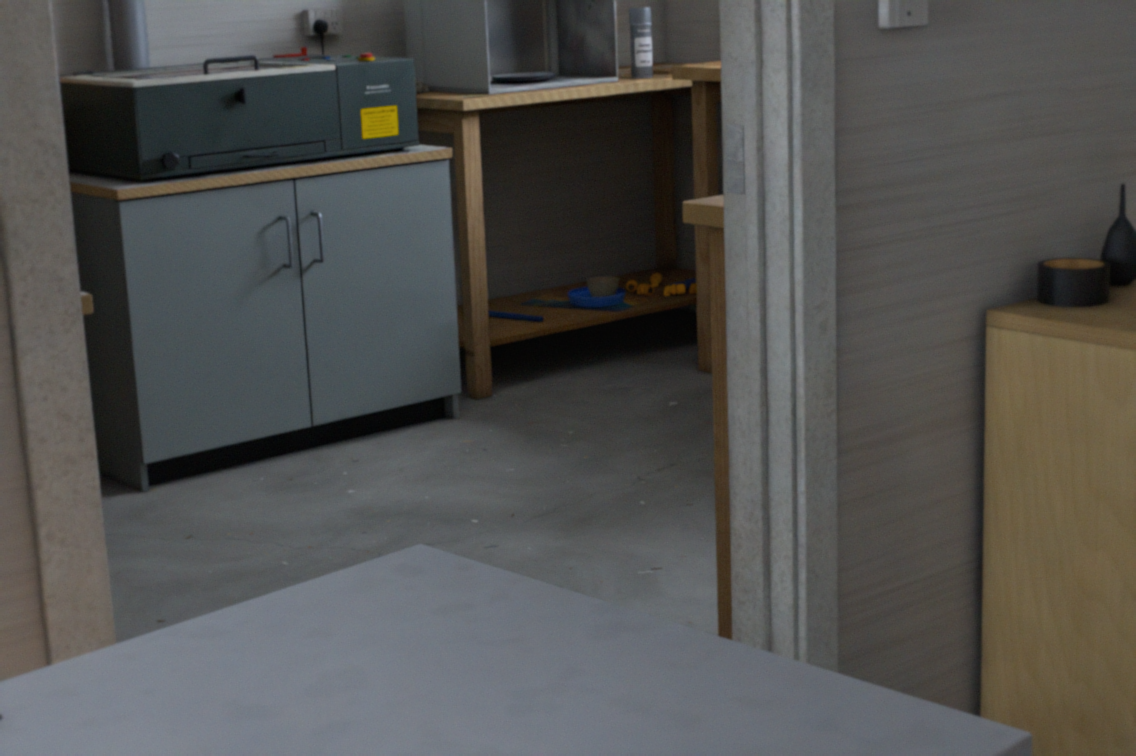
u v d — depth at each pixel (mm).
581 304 5633
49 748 952
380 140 4713
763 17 2060
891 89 2164
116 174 4400
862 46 2121
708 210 2840
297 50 5293
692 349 5729
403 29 5514
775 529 2193
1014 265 2368
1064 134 2395
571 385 5326
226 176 4407
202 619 1130
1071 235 2438
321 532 4067
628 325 6125
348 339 4714
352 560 3872
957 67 2235
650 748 924
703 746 924
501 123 5803
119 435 4470
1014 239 2360
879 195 2179
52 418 1534
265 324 4550
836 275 2152
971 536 2398
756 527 2200
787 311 2113
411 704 990
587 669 1028
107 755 941
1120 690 2263
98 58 4907
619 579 3691
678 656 1042
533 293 5891
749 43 2068
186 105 4348
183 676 1041
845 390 2194
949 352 2310
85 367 1546
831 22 2062
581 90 5223
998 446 2344
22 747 955
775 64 2059
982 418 2374
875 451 2247
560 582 3688
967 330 2326
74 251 1525
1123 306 2307
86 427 1555
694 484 4313
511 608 1128
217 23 5116
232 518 4194
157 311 4355
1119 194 2495
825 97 2074
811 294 2109
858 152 2144
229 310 4479
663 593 3602
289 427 4640
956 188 2269
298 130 4554
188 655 1072
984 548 2392
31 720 989
